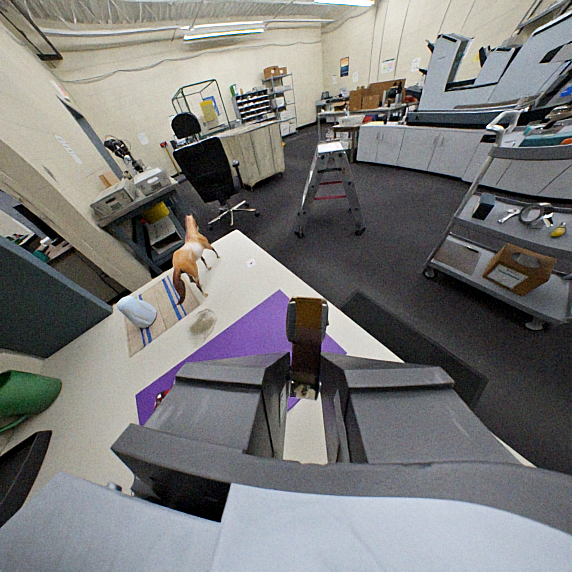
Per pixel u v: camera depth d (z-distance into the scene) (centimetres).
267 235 196.5
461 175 191.4
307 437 21.7
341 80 570.9
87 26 279.3
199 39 338.3
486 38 306.7
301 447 21.0
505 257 82.7
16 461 24.4
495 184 164.2
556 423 57.5
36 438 24.6
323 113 358.0
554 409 59.7
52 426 27.5
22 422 29.0
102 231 123.6
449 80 207.7
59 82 275.6
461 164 185.1
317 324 10.5
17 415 27.1
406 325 100.3
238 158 254.0
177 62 375.9
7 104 92.9
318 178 134.4
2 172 73.3
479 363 77.6
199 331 36.7
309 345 9.9
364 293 122.3
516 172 146.1
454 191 184.7
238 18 387.0
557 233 61.6
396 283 122.0
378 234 160.6
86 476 21.6
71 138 164.5
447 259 108.2
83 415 28.2
